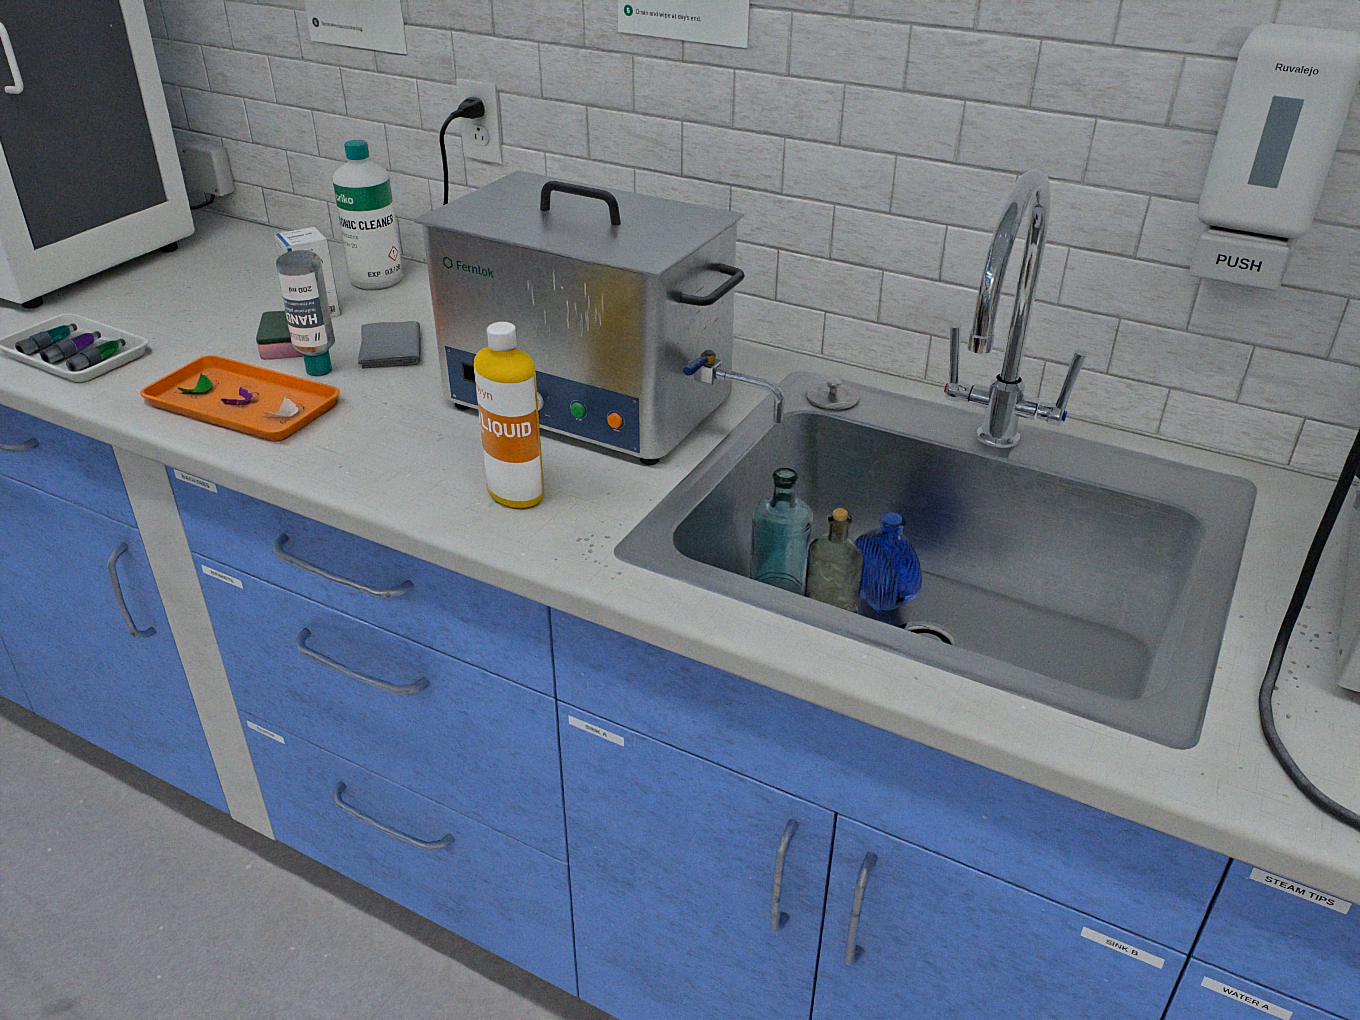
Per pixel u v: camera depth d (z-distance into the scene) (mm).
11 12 1556
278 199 1991
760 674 1103
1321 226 1231
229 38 1858
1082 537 1382
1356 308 1255
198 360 1556
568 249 1267
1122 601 1394
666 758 1280
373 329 1644
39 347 1605
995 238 1124
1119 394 1433
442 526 1268
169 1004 1789
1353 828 924
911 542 1502
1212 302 1324
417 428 1445
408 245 1895
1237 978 1036
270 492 1352
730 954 1415
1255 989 1032
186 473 1467
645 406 1314
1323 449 1347
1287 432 1357
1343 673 1027
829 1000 1362
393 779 1605
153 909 1933
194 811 2108
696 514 1310
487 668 1361
